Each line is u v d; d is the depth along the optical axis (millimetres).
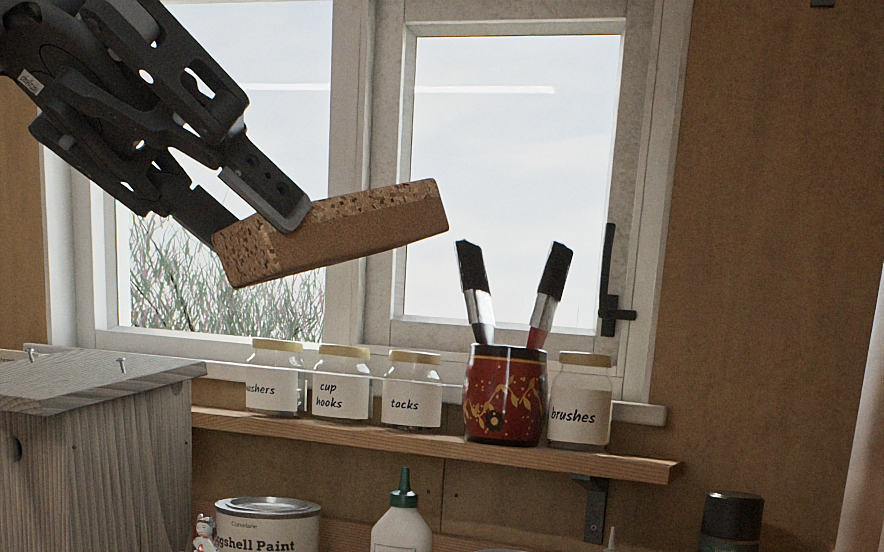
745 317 880
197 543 581
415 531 785
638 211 930
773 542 917
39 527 769
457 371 1025
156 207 393
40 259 1108
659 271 896
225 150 334
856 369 861
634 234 936
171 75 303
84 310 1156
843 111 819
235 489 1094
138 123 325
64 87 319
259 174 347
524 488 984
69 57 314
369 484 1039
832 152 828
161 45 299
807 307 862
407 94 1010
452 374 1027
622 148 943
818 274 853
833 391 871
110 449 782
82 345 1168
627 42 920
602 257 918
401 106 1007
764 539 919
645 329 953
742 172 854
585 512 970
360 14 973
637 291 947
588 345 997
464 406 883
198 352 1119
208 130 317
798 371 876
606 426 872
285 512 807
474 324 875
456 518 1016
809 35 814
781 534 913
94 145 355
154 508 843
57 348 1105
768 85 832
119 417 785
